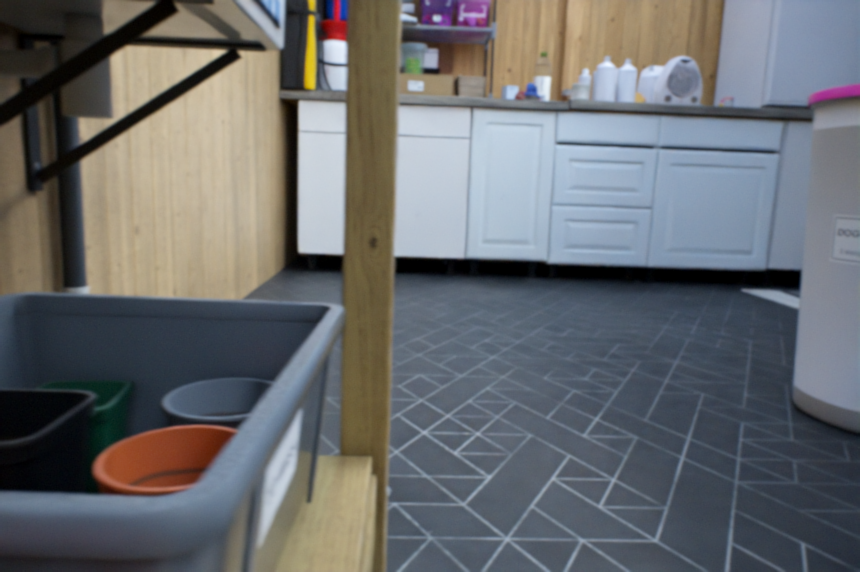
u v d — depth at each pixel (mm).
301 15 2984
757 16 3295
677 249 3259
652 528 927
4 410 445
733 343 2070
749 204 3231
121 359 542
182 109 1755
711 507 995
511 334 2076
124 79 1394
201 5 797
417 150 3127
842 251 1304
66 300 539
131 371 543
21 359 535
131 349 542
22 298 536
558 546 872
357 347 595
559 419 1343
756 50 3294
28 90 759
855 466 1166
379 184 571
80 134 1213
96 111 887
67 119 1101
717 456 1187
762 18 3248
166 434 425
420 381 1559
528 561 835
